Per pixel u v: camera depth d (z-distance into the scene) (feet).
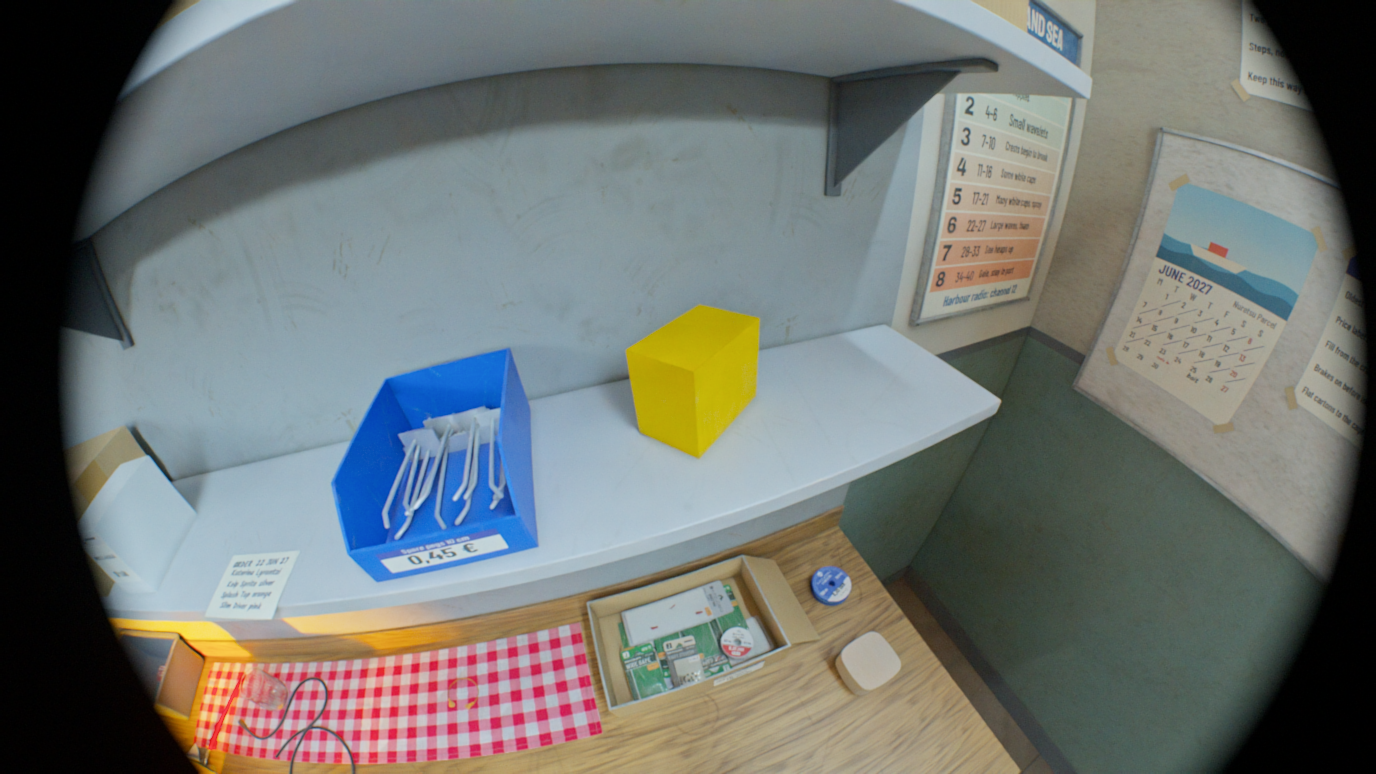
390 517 0.916
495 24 0.518
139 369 0.645
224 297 0.776
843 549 2.791
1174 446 1.699
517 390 1.233
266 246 0.794
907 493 3.398
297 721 1.252
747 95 1.171
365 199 0.892
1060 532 2.689
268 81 0.366
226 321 0.810
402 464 1.000
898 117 1.037
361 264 0.977
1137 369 1.936
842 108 1.255
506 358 1.203
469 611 2.010
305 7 0.235
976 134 1.586
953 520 4.038
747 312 1.638
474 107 0.902
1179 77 1.113
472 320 1.228
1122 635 1.986
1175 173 1.379
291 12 0.228
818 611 2.369
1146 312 1.811
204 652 1.259
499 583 0.846
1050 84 0.734
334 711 1.418
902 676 1.902
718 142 1.231
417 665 1.864
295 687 1.442
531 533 0.878
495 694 1.808
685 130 1.172
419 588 0.762
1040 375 2.786
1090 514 2.400
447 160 0.948
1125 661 1.904
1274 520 0.955
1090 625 2.309
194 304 0.719
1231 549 1.236
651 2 0.537
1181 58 1.042
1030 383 2.897
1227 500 1.312
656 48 0.853
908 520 3.827
